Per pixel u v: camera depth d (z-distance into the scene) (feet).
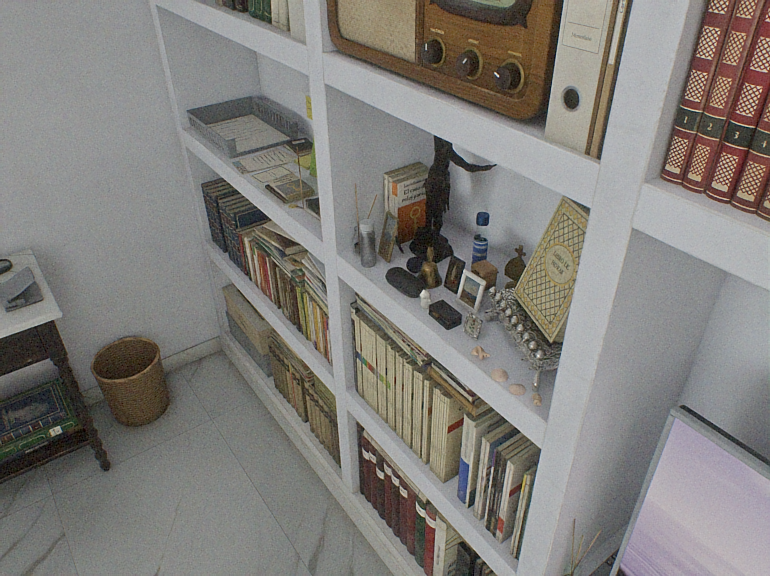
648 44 2.138
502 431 4.165
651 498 3.376
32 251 6.854
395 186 4.628
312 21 3.915
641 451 3.923
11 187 6.548
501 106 2.880
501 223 4.688
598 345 2.838
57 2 6.015
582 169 2.563
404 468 5.206
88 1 6.162
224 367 8.894
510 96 2.834
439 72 3.180
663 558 3.463
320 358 6.094
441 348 4.013
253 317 7.887
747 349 3.376
